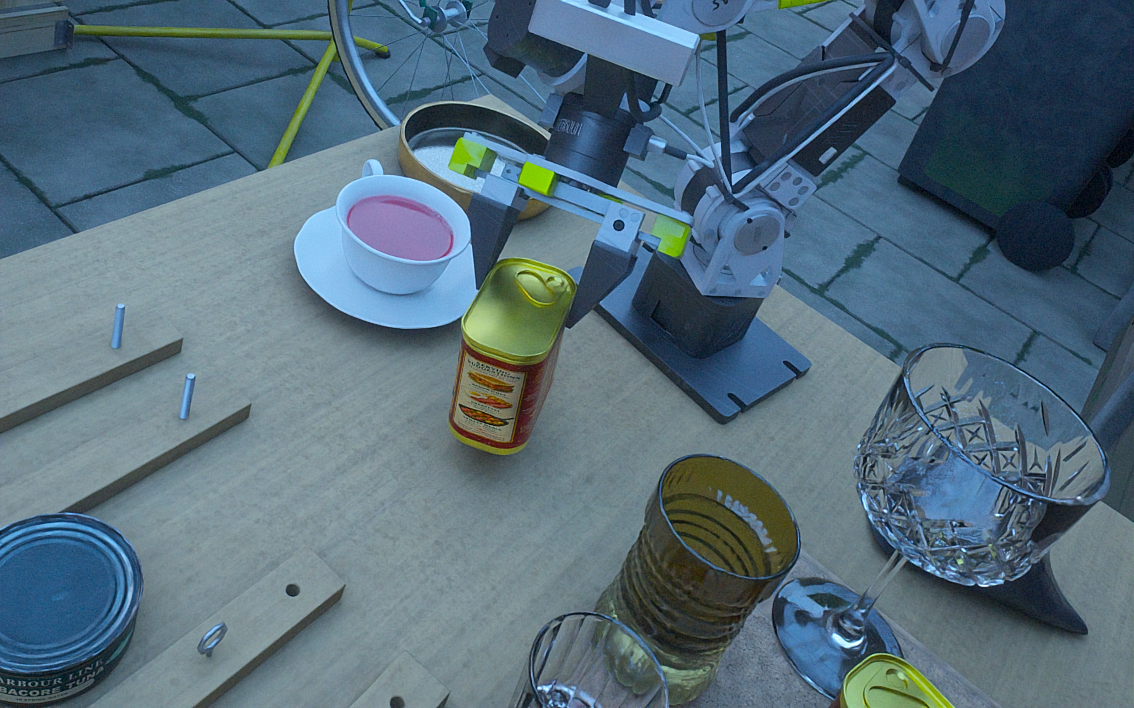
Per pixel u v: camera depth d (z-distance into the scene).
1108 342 2.687
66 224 2.018
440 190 0.897
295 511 0.611
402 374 0.730
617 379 0.789
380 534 0.614
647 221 0.991
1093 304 2.901
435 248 0.782
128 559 0.524
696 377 0.803
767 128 0.771
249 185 0.863
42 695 0.476
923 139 3.090
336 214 0.761
